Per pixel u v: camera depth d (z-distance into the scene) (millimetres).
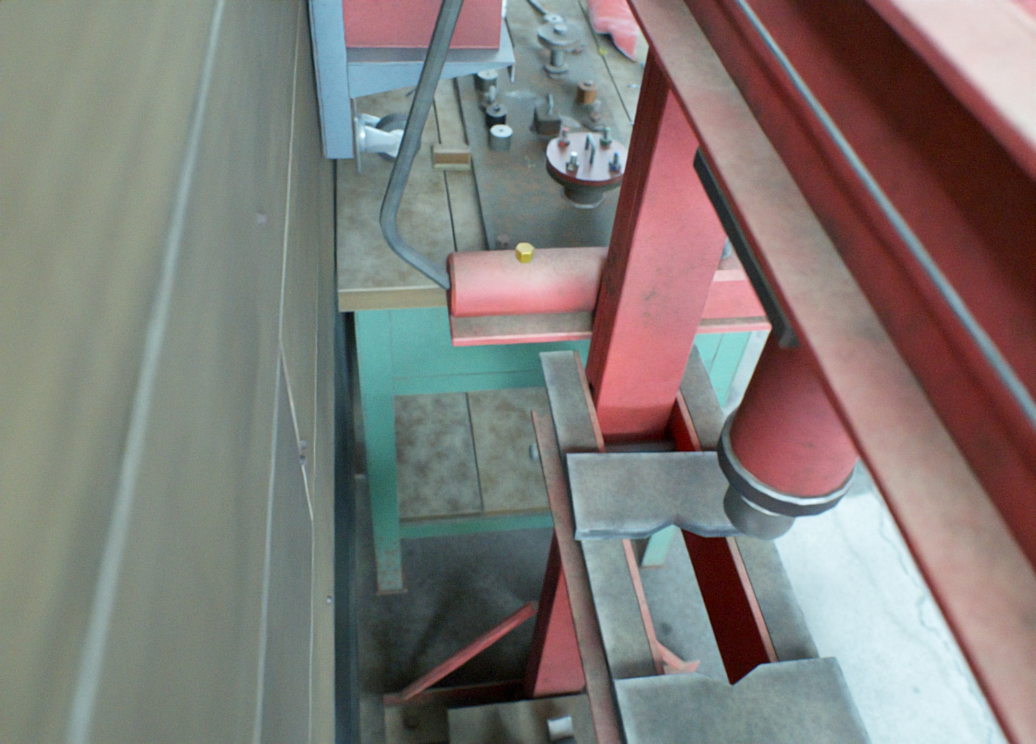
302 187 727
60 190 167
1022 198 295
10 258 142
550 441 1037
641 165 742
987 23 290
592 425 927
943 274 339
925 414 346
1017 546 306
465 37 968
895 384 356
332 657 770
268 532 424
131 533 200
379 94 1490
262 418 420
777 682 723
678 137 701
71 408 166
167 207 252
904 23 293
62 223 167
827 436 519
